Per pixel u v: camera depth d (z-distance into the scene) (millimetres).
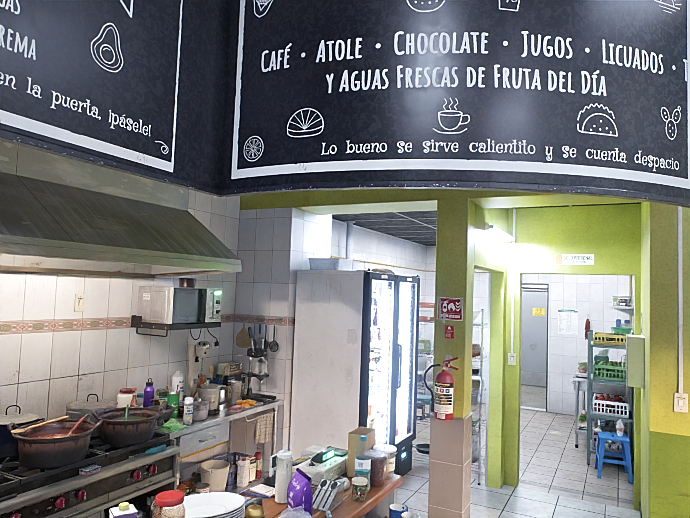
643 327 4273
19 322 3189
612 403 5985
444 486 3941
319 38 2143
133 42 1919
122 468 2957
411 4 2046
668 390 3343
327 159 2092
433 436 4006
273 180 2186
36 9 1600
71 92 1703
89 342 3611
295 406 4695
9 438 2822
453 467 3920
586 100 2023
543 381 11070
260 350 4570
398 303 5040
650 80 2108
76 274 3523
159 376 4161
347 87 2086
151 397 3774
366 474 2420
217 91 2320
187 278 4092
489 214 4670
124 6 1884
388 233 8099
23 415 2936
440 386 3850
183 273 3922
